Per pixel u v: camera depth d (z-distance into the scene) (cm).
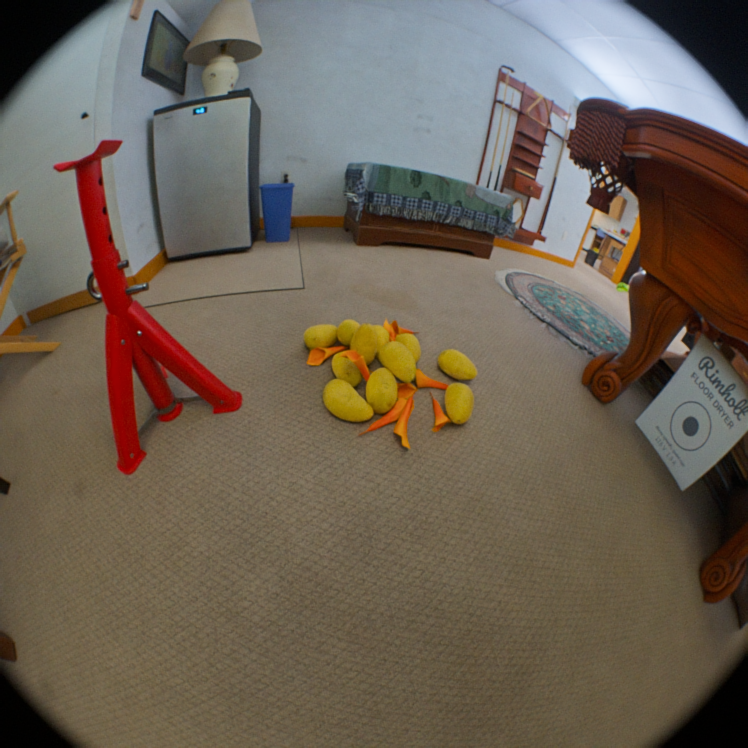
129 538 29.2
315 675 21.8
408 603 30.7
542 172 161.6
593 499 43.8
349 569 33.8
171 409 46.8
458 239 150.3
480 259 160.8
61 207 44.3
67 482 30.9
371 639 26.6
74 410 42.7
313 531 37.4
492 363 74.0
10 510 19.1
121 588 22.9
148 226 85.8
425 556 36.1
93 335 63.9
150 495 35.6
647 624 20.1
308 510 39.7
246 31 41.5
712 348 33.4
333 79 96.4
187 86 69.2
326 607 29.4
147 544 29.6
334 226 174.9
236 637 23.8
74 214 50.1
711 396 35.0
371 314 84.7
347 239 150.4
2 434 28.6
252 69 77.7
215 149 76.9
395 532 38.7
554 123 123.7
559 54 65.0
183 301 81.9
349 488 43.4
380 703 19.3
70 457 34.7
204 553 31.5
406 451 50.0
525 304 111.7
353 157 141.5
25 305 57.9
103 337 63.7
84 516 28.2
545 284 149.9
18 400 37.9
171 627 21.8
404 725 16.5
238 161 84.8
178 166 75.8
